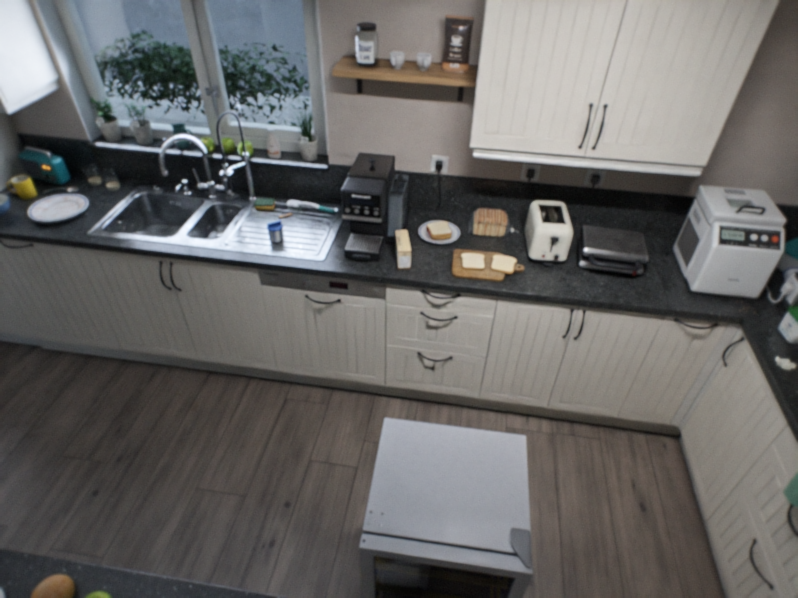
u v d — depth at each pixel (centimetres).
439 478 165.4
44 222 259.0
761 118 224.9
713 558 234.9
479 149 215.4
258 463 264.9
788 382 191.4
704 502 234.7
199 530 239.0
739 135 230.6
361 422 284.8
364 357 271.7
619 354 243.1
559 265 241.7
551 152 209.7
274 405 292.1
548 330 240.7
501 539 151.4
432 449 173.2
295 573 225.9
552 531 242.0
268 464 264.6
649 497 255.8
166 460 265.3
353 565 228.8
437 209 273.4
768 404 197.3
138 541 235.0
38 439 273.3
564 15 178.9
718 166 240.4
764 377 201.6
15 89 239.3
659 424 279.9
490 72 194.0
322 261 240.3
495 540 151.2
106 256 253.8
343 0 220.3
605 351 243.3
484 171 259.1
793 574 174.4
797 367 197.0
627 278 235.4
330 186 276.4
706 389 244.5
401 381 279.4
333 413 288.9
